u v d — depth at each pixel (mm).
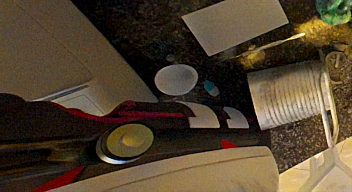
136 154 191
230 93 395
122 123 194
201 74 377
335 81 380
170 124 240
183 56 365
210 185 63
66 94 283
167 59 361
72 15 304
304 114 336
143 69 357
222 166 68
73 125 185
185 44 362
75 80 273
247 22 362
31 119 175
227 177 66
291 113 327
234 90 395
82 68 284
